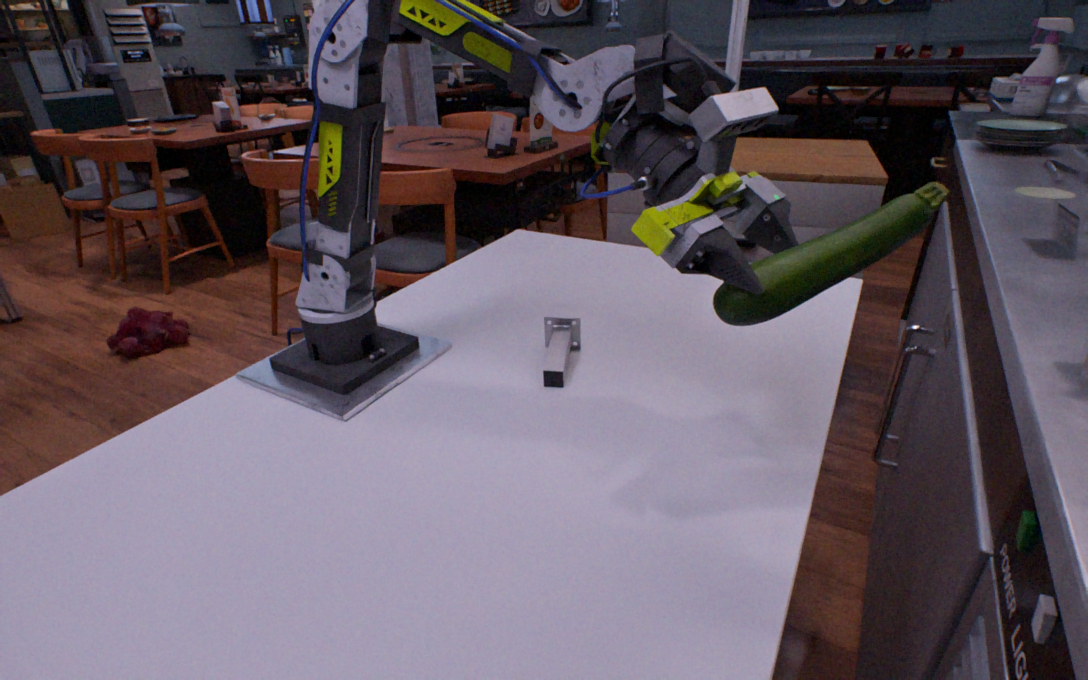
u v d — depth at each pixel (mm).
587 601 446
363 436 643
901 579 831
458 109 5431
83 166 4264
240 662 412
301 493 565
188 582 475
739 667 396
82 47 5270
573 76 500
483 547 497
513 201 2186
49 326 2754
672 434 627
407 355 788
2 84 4201
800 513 519
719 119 433
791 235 514
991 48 4772
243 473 595
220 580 476
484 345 824
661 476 569
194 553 502
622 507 533
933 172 3448
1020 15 4606
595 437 627
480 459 601
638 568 472
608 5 5713
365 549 500
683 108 493
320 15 549
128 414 2061
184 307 2901
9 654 424
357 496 559
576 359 779
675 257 466
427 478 578
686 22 5854
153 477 594
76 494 575
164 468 606
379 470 591
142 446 641
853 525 1487
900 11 4967
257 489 572
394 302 971
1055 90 1943
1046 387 470
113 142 2757
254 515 541
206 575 481
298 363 748
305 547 504
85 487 584
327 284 698
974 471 605
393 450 620
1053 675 346
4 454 1879
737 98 452
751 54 5286
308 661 411
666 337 826
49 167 4369
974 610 514
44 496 574
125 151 2789
